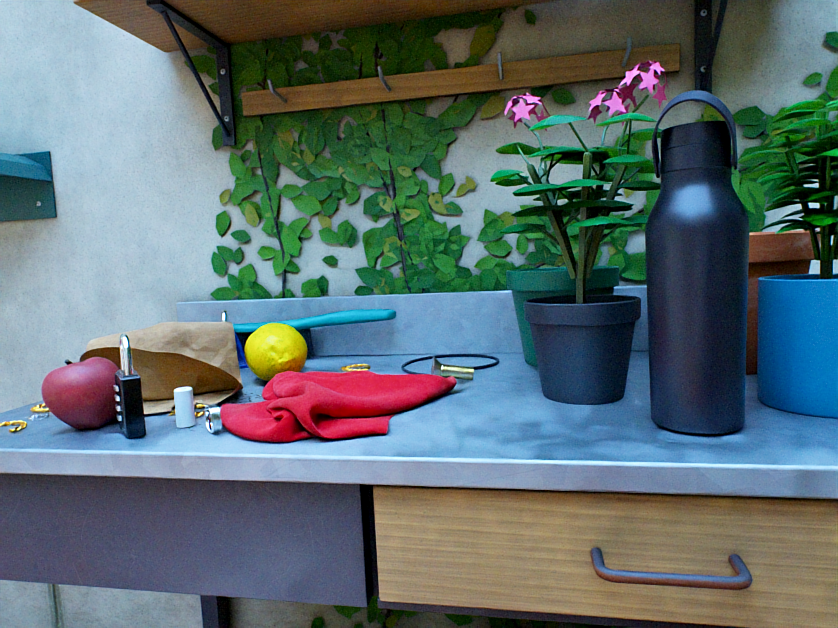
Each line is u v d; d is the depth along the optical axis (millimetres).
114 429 535
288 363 679
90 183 963
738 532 392
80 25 938
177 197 935
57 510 509
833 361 459
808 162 481
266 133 890
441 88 821
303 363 709
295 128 880
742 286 426
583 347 525
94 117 950
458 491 427
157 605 1022
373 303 870
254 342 687
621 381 544
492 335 840
